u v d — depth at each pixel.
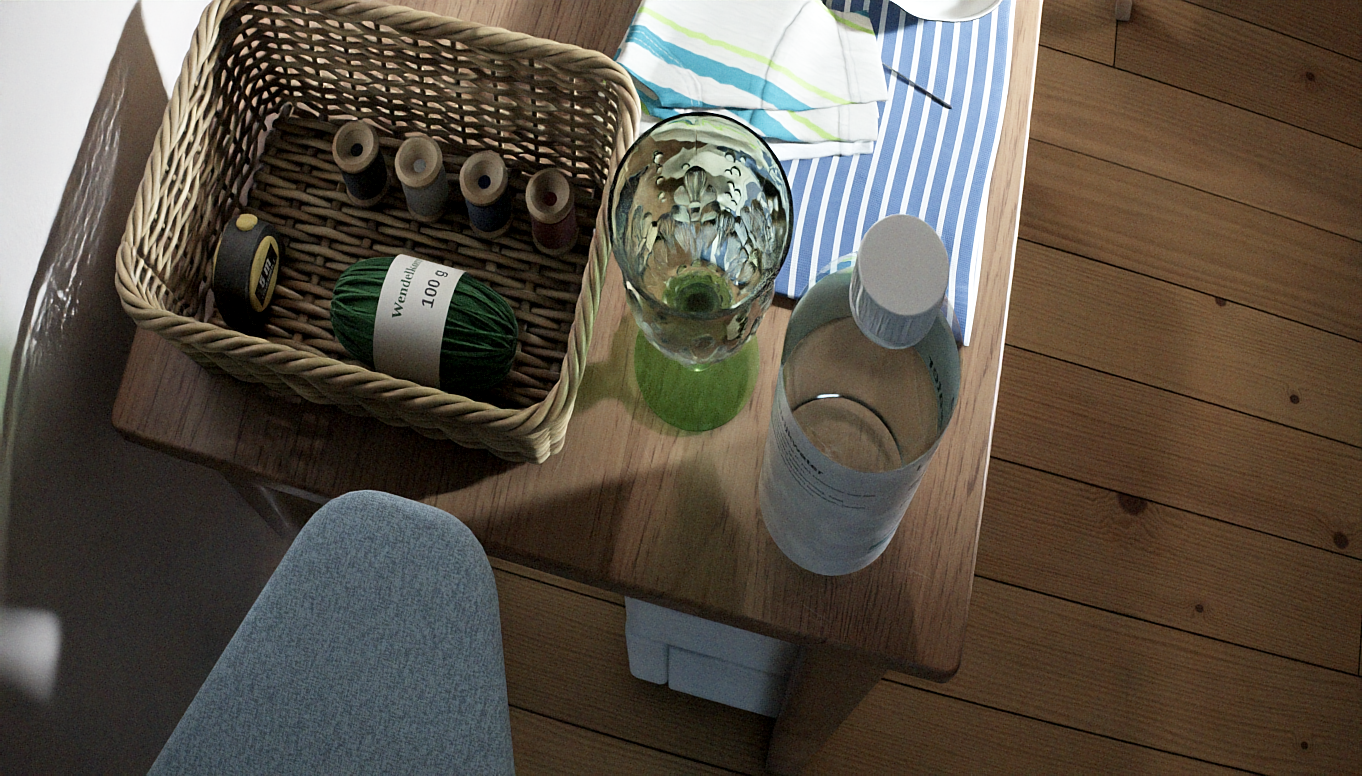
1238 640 1.472
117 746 0.891
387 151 0.808
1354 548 1.503
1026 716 1.450
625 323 0.781
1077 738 1.442
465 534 0.624
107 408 0.803
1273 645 1.470
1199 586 1.491
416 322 0.713
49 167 0.684
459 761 0.591
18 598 0.726
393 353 0.719
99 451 0.802
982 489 0.753
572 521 0.747
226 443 0.758
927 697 1.456
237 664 0.602
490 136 0.789
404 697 0.599
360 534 0.621
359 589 0.613
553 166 0.800
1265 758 1.433
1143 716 1.448
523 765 1.433
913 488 0.622
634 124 0.708
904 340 0.512
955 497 0.752
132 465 0.852
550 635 1.474
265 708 0.597
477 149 0.804
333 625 0.608
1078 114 1.667
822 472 0.589
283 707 0.597
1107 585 1.492
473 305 0.722
